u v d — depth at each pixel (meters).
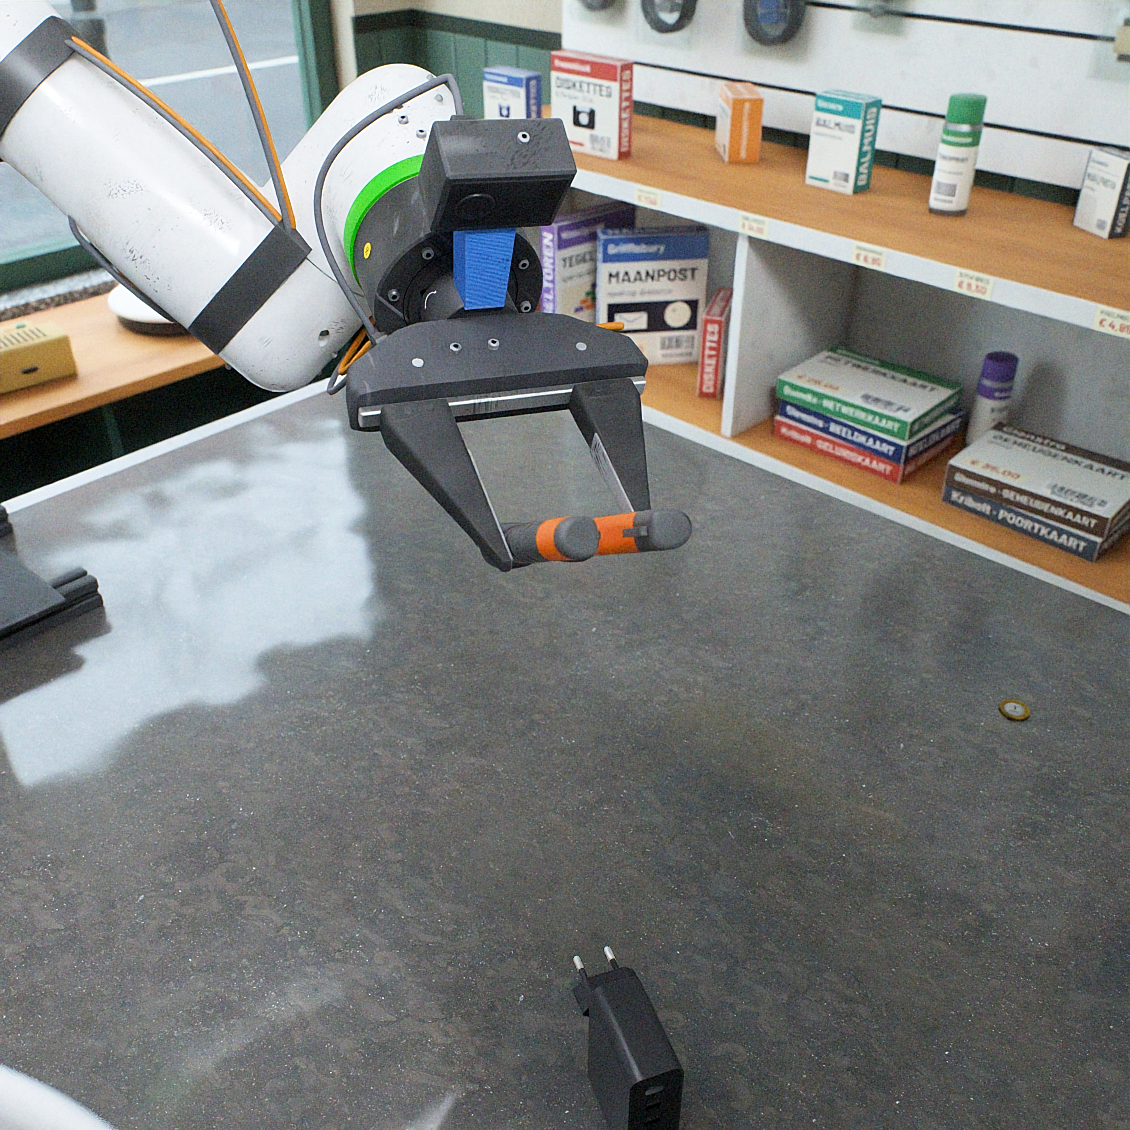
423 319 0.624
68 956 0.710
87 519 1.146
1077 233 1.517
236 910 0.739
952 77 1.647
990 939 0.718
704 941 0.718
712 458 1.248
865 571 1.064
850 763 0.851
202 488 1.197
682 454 1.256
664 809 0.812
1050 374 1.736
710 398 1.947
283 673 0.941
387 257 0.610
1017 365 1.701
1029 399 1.777
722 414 1.896
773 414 1.895
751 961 0.705
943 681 0.930
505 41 2.292
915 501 1.657
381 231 0.620
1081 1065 0.646
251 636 0.983
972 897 0.746
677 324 2.026
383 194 0.630
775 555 1.087
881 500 1.660
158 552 1.095
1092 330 1.664
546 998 0.684
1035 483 1.559
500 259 0.588
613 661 0.953
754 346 1.771
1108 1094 0.632
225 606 1.020
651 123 2.049
